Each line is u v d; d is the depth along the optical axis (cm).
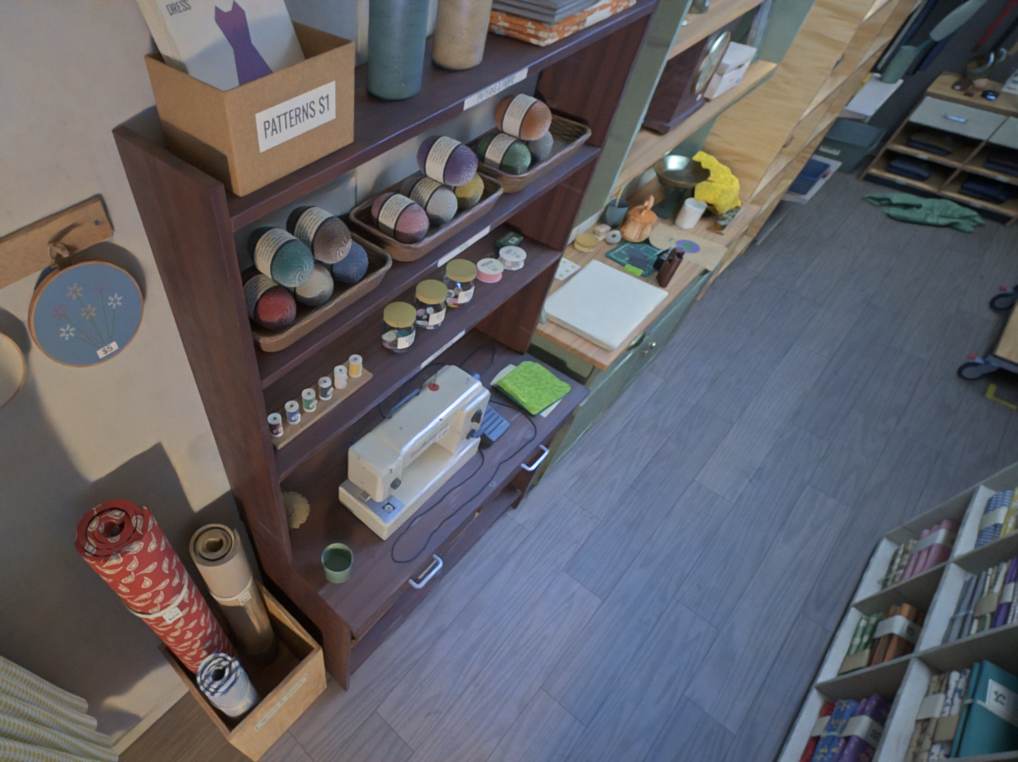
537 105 105.0
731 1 128.8
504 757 175.6
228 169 60.5
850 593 205.2
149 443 102.0
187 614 116.3
